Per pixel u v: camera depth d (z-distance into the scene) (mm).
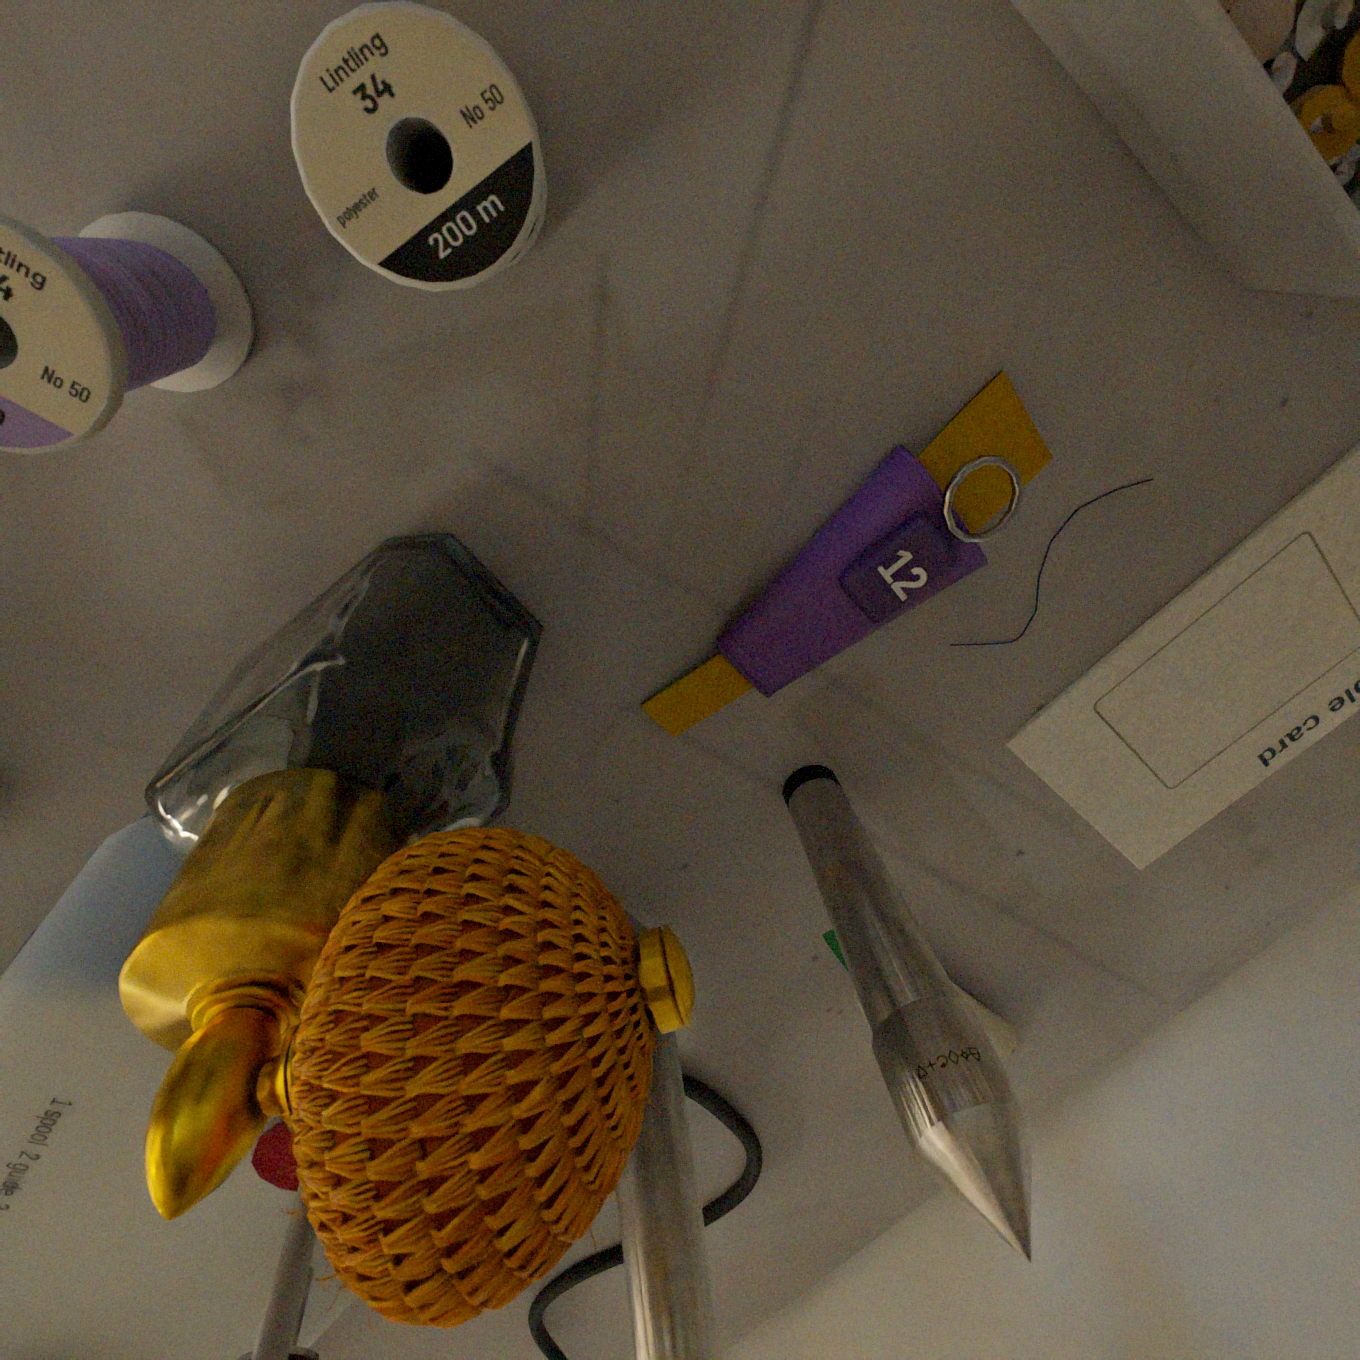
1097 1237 282
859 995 146
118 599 149
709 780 195
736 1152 285
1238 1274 247
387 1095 61
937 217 138
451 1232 59
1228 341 159
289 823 99
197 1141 74
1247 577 187
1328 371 166
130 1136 140
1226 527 182
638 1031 76
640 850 203
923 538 149
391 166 85
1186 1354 247
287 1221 162
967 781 209
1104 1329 268
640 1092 75
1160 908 252
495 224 88
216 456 139
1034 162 136
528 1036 66
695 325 141
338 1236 60
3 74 110
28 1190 143
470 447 145
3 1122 133
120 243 108
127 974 87
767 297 140
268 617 155
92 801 170
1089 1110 305
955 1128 116
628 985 77
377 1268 59
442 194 85
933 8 123
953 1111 117
